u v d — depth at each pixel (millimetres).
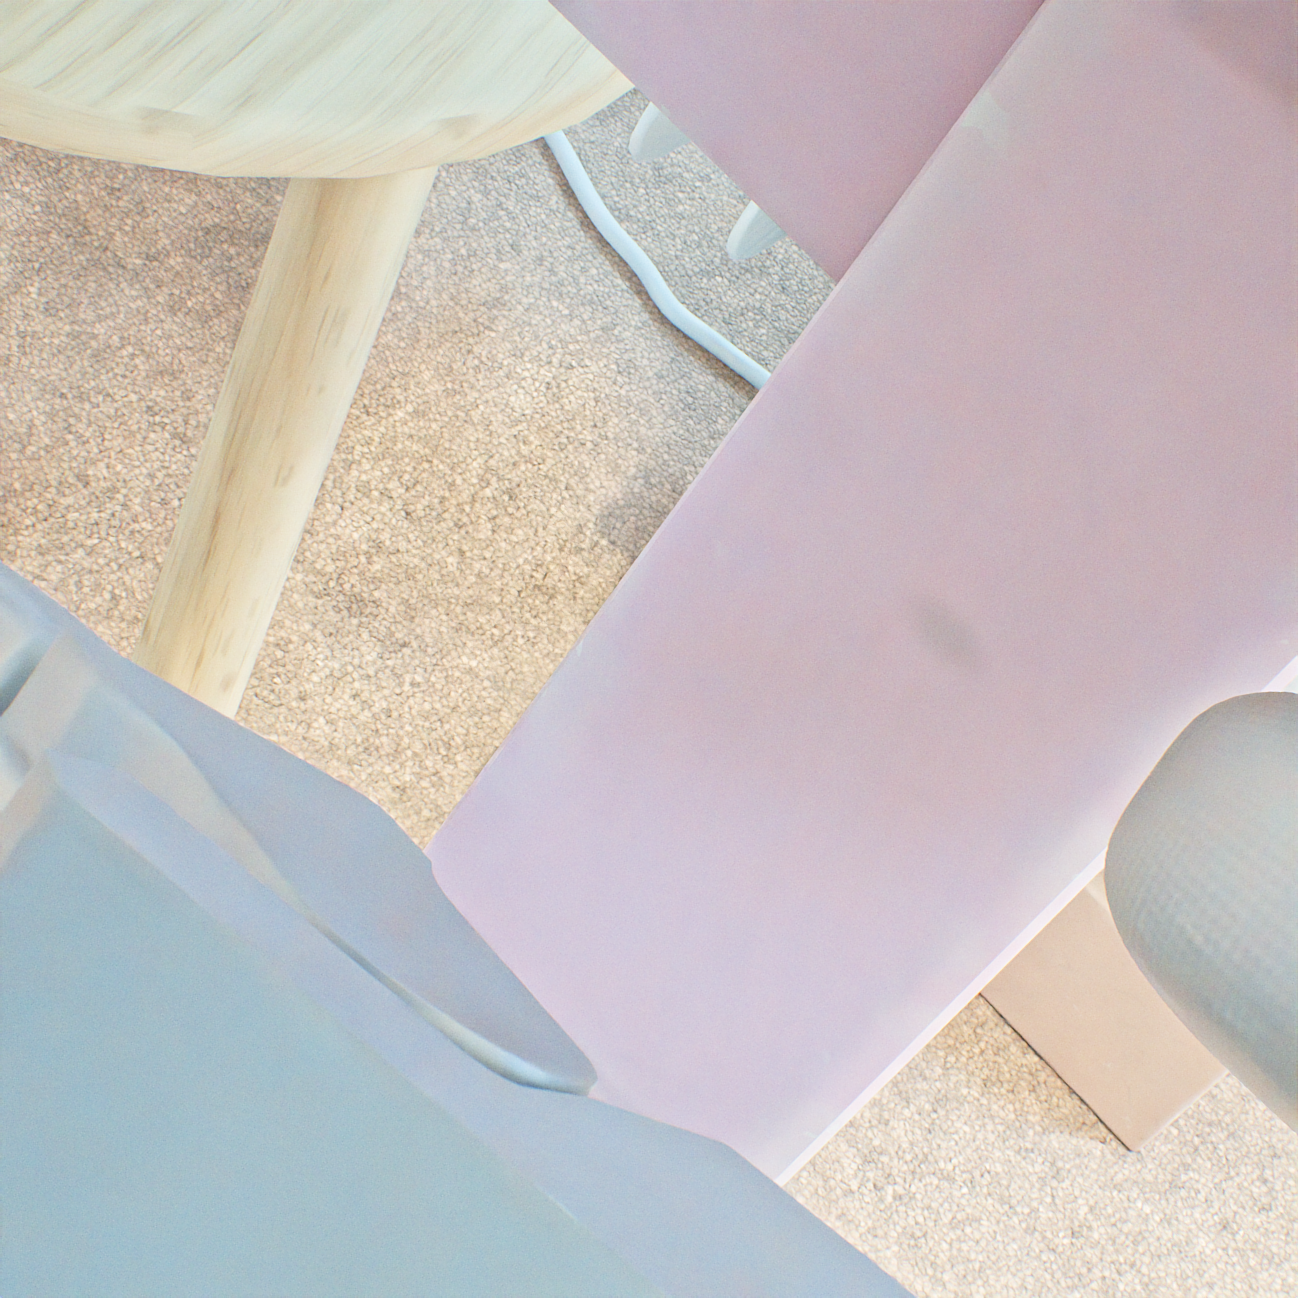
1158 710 272
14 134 550
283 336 721
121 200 1199
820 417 279
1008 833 286
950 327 267
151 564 1108
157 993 87
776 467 284
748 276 1326
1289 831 190
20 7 545
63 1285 87
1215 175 247
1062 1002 1137
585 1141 91
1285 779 192
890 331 271
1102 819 280
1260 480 257
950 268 265
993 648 279
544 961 328
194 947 87
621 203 1318
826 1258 97
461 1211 83
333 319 715
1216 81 244
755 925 309
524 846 322
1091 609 271
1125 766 276
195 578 777
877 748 291
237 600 779
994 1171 1117
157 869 88
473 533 1181
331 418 741
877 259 269
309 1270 84
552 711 312
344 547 1150
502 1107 88
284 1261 85
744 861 306
